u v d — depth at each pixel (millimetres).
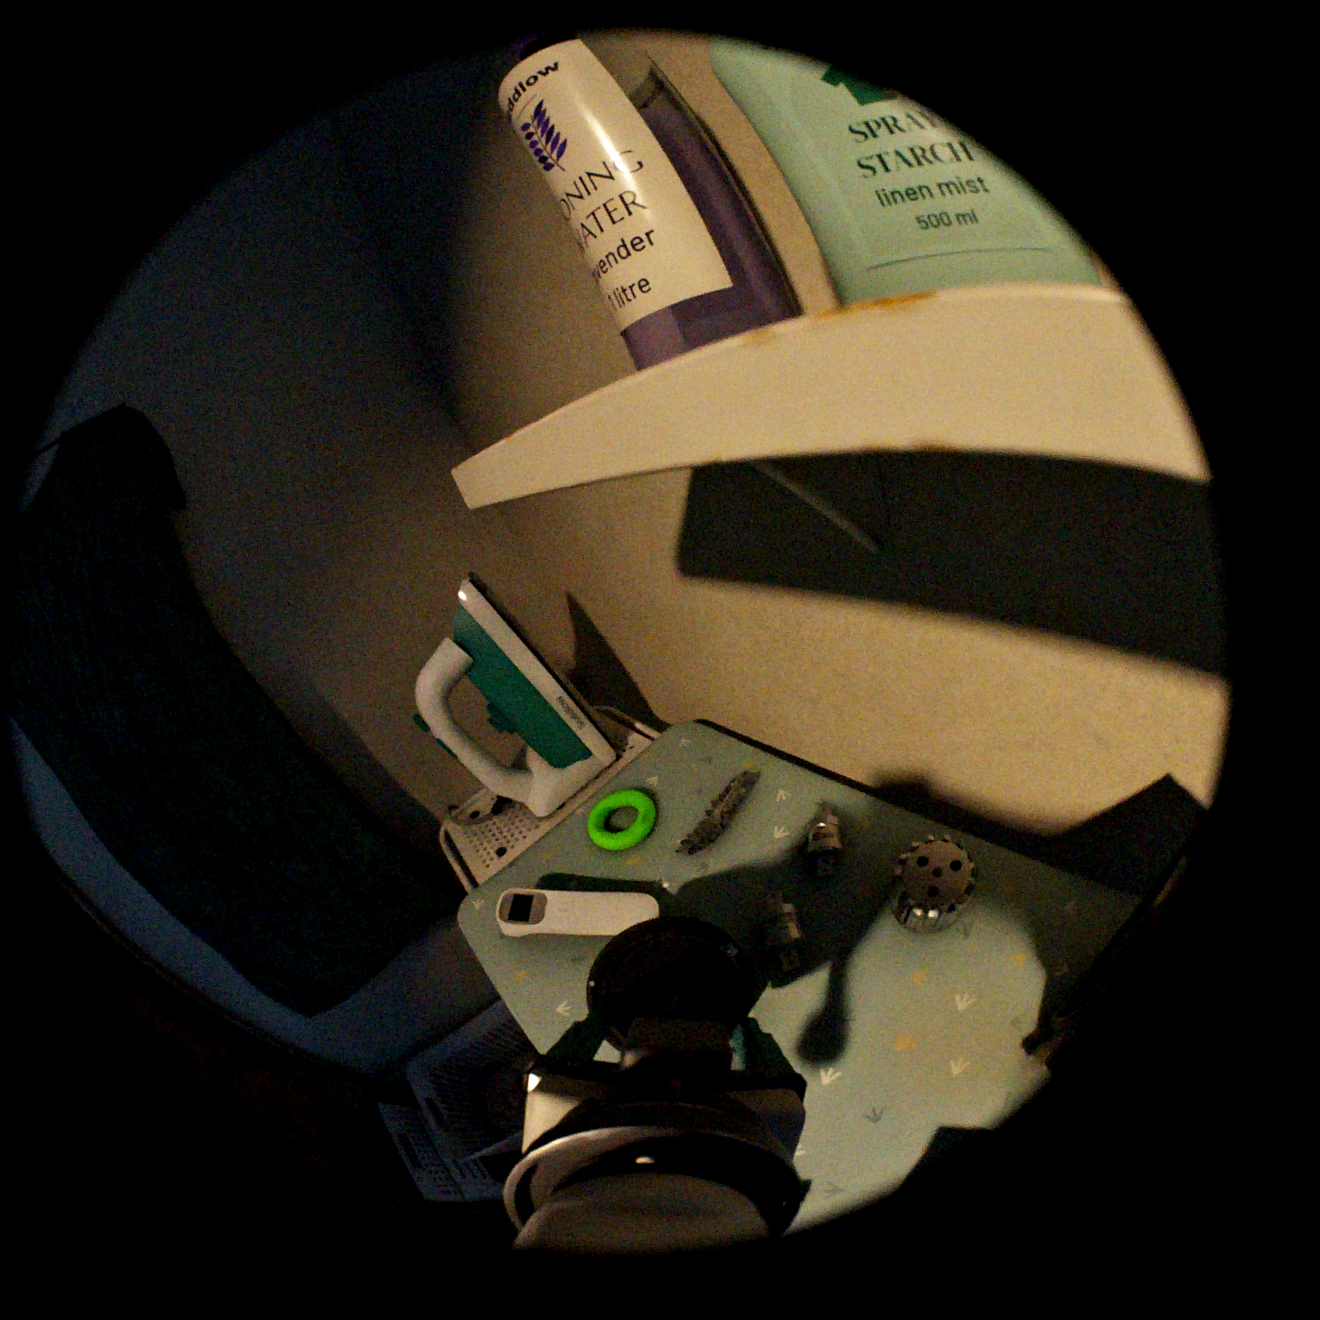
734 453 74
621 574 517
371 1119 631
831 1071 168
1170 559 90
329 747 584
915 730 302
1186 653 92
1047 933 158
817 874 289
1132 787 142
